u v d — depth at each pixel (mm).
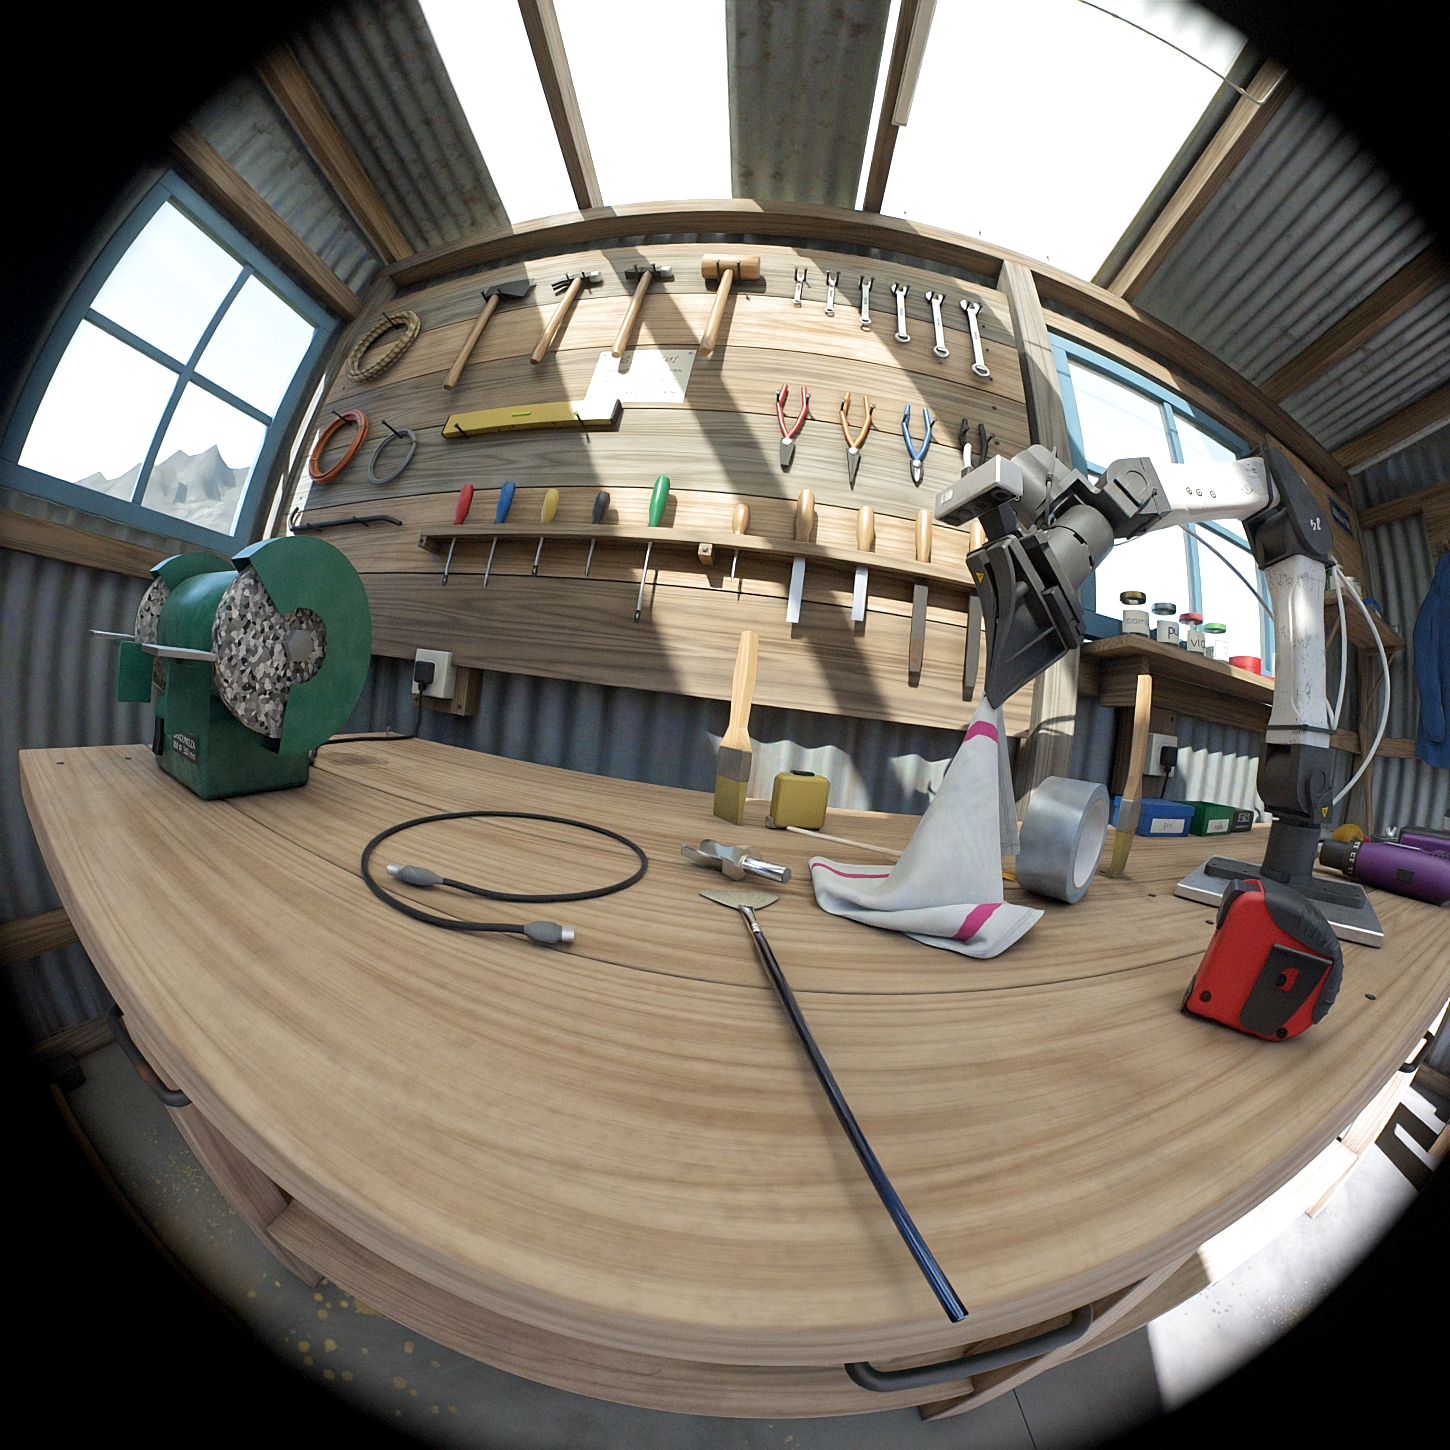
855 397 730
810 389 731
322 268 520
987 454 728
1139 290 680
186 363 309
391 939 156
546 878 282
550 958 188
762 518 727
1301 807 232
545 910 237
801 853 436
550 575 727
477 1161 68
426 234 738
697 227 795
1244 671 596
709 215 753
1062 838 302
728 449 729
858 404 730
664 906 278
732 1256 57
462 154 502
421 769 488
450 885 221
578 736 804
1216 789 795
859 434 729
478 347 737
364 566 729
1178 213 398
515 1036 127
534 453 731
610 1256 51
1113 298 732
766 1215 72
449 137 429
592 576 727
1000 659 316
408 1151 60
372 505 732
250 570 183
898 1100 121
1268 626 757
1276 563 274
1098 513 317
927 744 811
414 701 748
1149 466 291
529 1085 105
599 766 816
